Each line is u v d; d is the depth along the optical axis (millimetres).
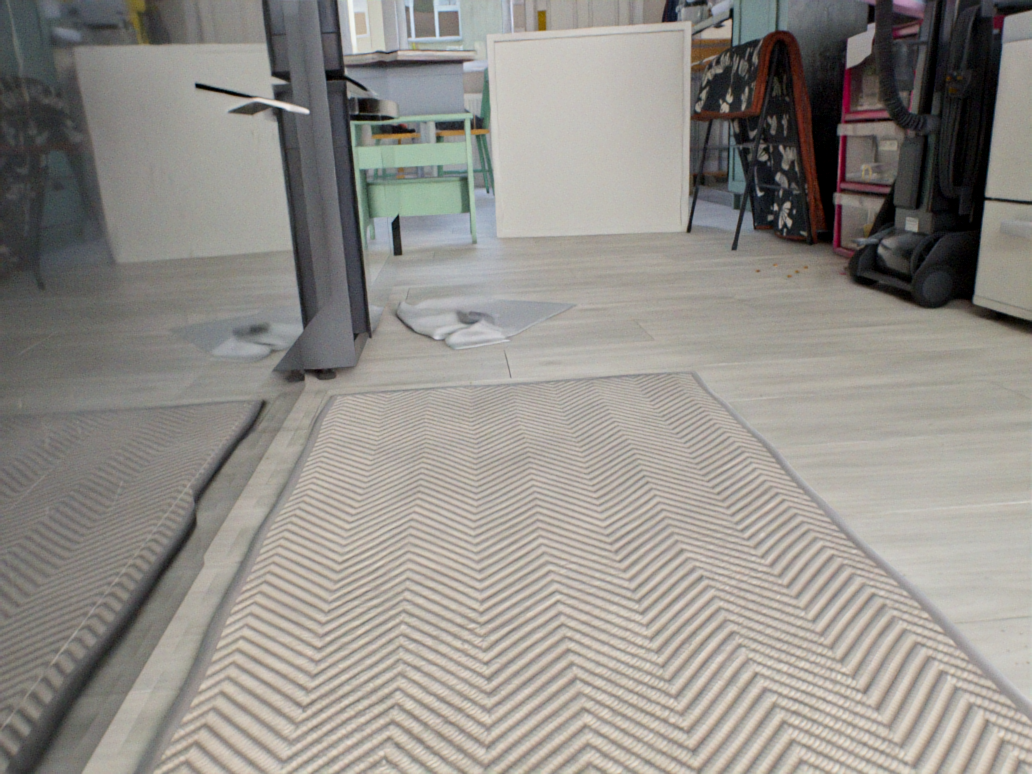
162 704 593
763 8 3384
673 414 1130
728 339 1541
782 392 1220
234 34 820
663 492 887
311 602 706
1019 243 1465
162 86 588
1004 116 1479
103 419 458
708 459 970
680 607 670
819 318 1672
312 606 700
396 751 528
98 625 563
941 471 920
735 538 780
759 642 621
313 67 1225
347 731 548
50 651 387
